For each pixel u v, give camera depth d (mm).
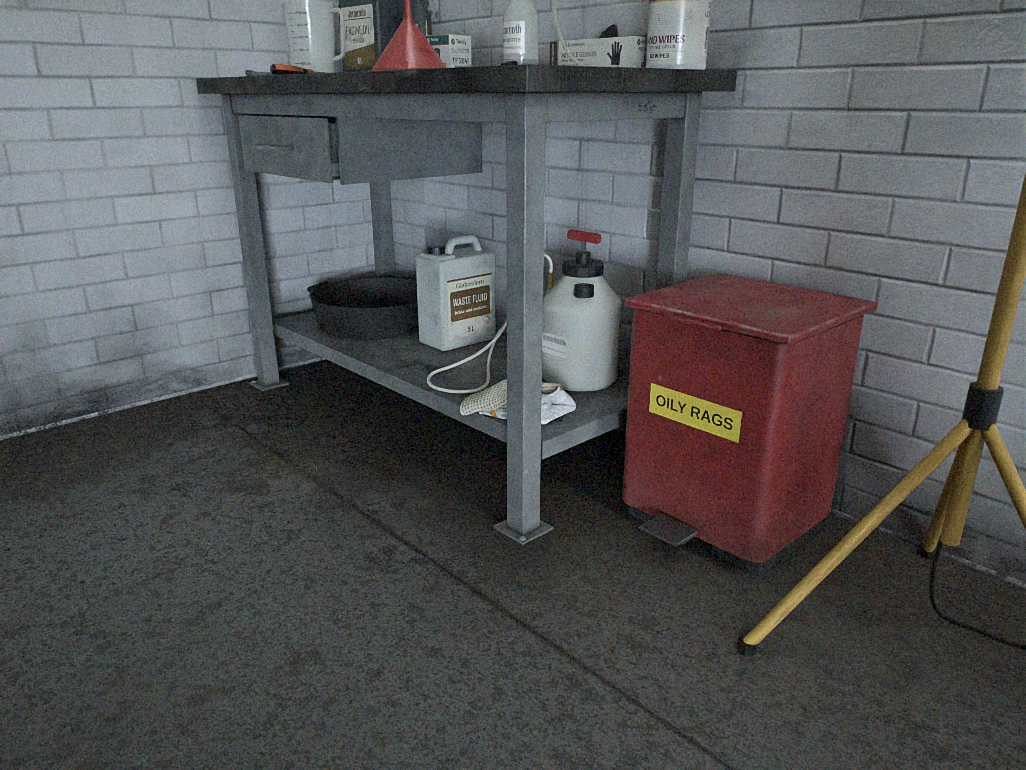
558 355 1778
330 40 2149
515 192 1345
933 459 1132
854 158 1449
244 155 2109
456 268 2024
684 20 1484
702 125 1668
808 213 1541
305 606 1368
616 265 1945
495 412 1650
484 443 2004
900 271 1437
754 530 1394
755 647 1241
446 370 1943
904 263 1428
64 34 1891
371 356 2049
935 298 1403
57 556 1519
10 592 1409
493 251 2283
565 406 1670
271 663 1231
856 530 1177
